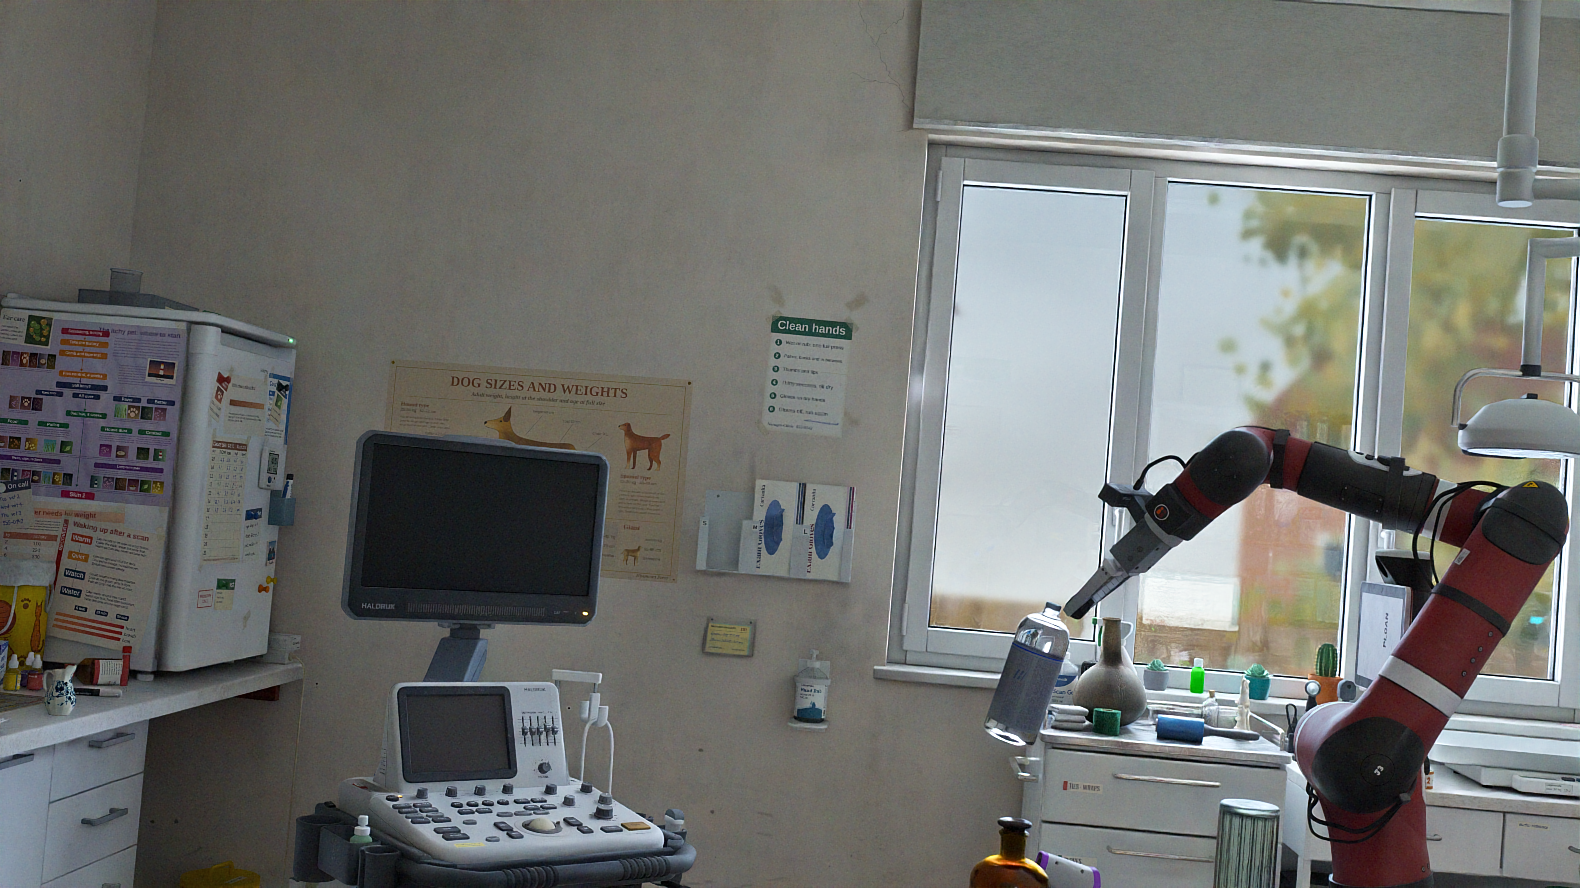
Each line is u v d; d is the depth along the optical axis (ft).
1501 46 12.643
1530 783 11.145
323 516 13.302
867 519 12.972
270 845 13.179
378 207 13.417
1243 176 13.217
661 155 13.265
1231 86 12.782
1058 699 12.109
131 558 11.399
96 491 11.451
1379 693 6.756
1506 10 12.627
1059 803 11.032
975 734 12.813
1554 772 11.343
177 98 13.601
